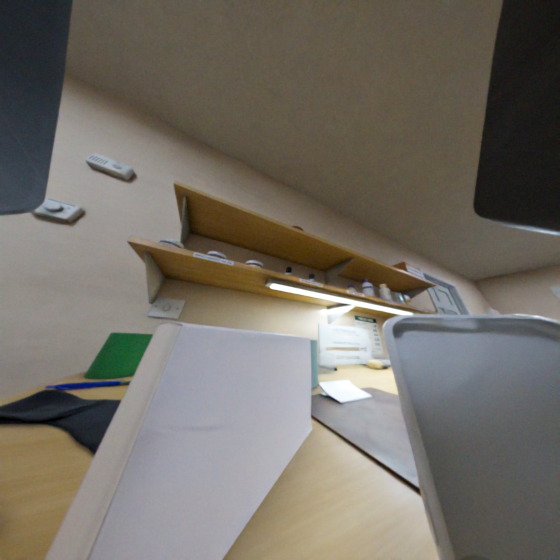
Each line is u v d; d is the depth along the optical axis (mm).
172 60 662
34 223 447
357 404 239
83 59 673
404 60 629
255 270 439
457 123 795
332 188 1174
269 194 1021
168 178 718
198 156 869
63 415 158
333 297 574
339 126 833
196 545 60
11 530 72
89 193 544
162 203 652
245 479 85
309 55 631
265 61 651
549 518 51
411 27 563
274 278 480
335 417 194
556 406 61
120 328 436
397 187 1136
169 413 60
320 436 157
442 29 563
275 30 584
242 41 610
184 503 59
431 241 1693
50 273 420
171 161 768
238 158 1013
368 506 92
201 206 512
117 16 576
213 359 80
